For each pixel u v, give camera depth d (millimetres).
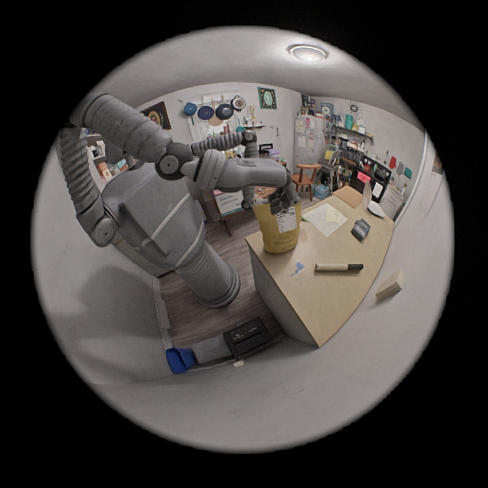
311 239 593
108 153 189
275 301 650
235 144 551
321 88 728
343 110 1021
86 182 120
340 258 493
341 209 707
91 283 402
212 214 2037
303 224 665
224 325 1128
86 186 126
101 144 416
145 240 442
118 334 423
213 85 910
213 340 838
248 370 421
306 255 542
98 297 422
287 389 142
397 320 69
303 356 302
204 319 1185
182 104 1013
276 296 578
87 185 129
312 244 573
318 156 2031
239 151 2145
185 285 1483
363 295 347
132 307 778
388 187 946
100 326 297
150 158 144
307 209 742
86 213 154
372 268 405
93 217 187
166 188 478
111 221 277
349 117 956
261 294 1066
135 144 112
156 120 1007
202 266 836
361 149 1204
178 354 847
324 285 435
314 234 610
